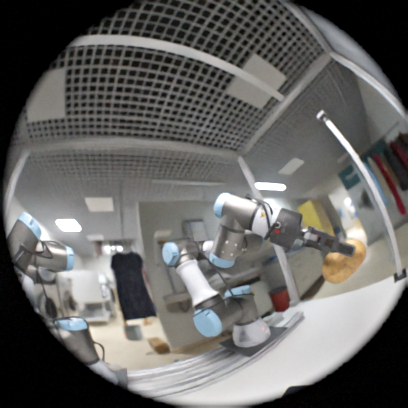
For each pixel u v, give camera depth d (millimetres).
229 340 401
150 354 1219
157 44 313
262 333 345
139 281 1772
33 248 123
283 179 4210
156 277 1811
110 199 2681
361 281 1290
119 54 1096
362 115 2181
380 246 1791
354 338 149
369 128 2620
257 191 876
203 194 3671
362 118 2305
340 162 4368
